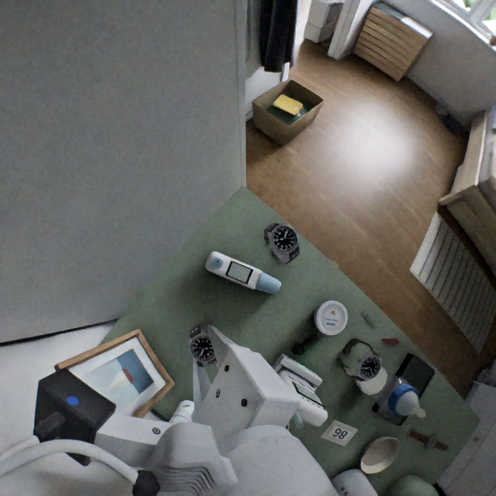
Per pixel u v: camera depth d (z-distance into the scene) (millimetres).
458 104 1332
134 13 88
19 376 165
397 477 278
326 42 1619
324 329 328
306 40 1612
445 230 1225
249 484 65
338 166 1299
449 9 724
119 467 51
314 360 346
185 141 264
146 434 82
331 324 330
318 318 331
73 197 174
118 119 158
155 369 328
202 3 113
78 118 124
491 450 488
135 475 53
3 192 101
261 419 108
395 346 348
